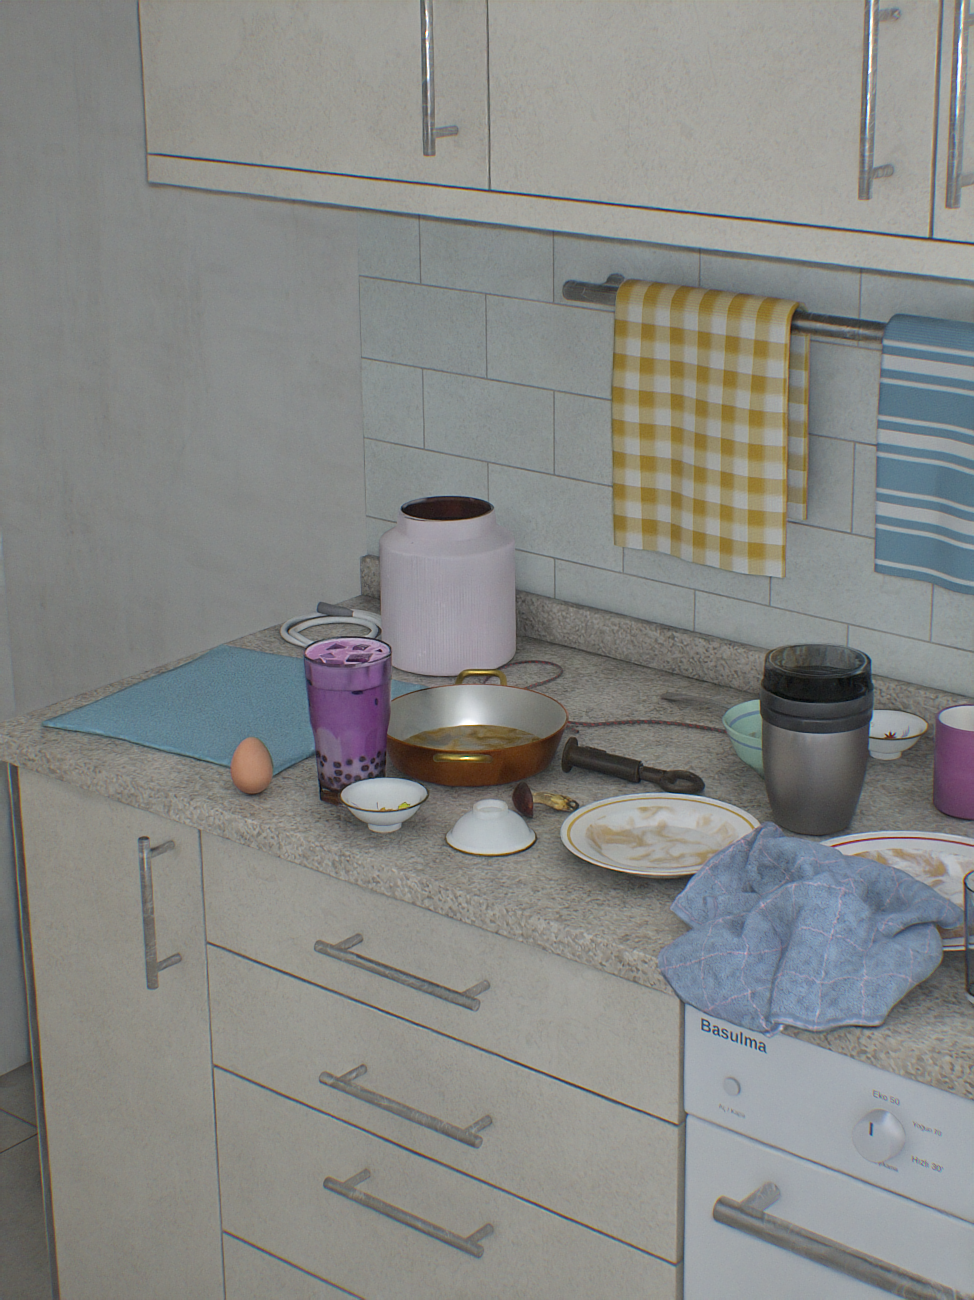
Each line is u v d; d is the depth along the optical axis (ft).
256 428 10.294
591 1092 7.282
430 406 9.585
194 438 10.560
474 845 7.529
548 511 9.330
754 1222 6.706
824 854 6.942
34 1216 11.060
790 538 8.635
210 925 8.233
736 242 7.160
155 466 10.772
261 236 9.985
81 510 11.181
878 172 6.701
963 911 6.830
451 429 9.545
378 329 9.660
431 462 9.658
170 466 10.707
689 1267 7.181
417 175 7.888
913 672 8.444
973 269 6.682
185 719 8.648
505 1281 7.730
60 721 8.632
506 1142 7.562
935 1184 6.496
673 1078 7.038
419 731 8.480
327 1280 8.315
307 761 8.283
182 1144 8.651
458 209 7.813
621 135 7.328
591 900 7.197
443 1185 7.804
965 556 7.876
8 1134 11.753
